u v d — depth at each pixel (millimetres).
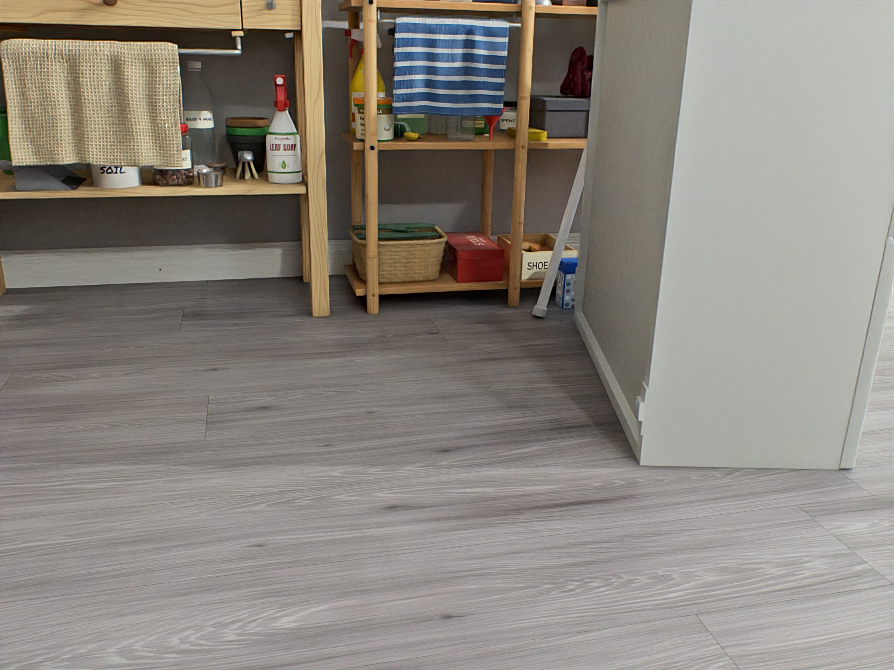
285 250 2312
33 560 1029
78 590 975
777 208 1163
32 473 1237
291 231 2309
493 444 1362
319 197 1893
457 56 1845
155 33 2060
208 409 1469
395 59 1816
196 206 2224
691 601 980
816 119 1121
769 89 1108
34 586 980
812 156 1138
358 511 1155
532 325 1964
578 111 2079
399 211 2365
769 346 1234
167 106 1694
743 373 1249
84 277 2201
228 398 1517
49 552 1046
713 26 1081
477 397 1547
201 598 965
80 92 1643
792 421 1276
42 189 1763
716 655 893
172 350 1749
